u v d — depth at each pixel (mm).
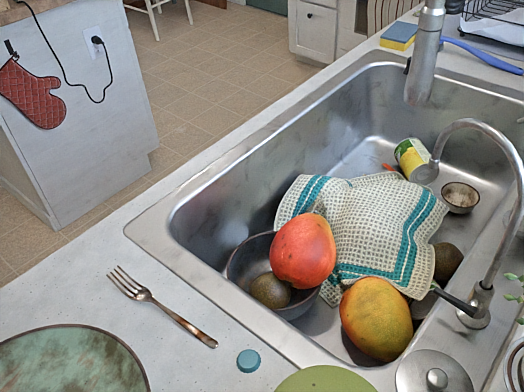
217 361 559
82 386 532
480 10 1270
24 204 2088
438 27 612
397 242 845
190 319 603
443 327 580
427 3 599
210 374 547
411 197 913
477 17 1231
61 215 1958
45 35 1595
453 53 1135
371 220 861
